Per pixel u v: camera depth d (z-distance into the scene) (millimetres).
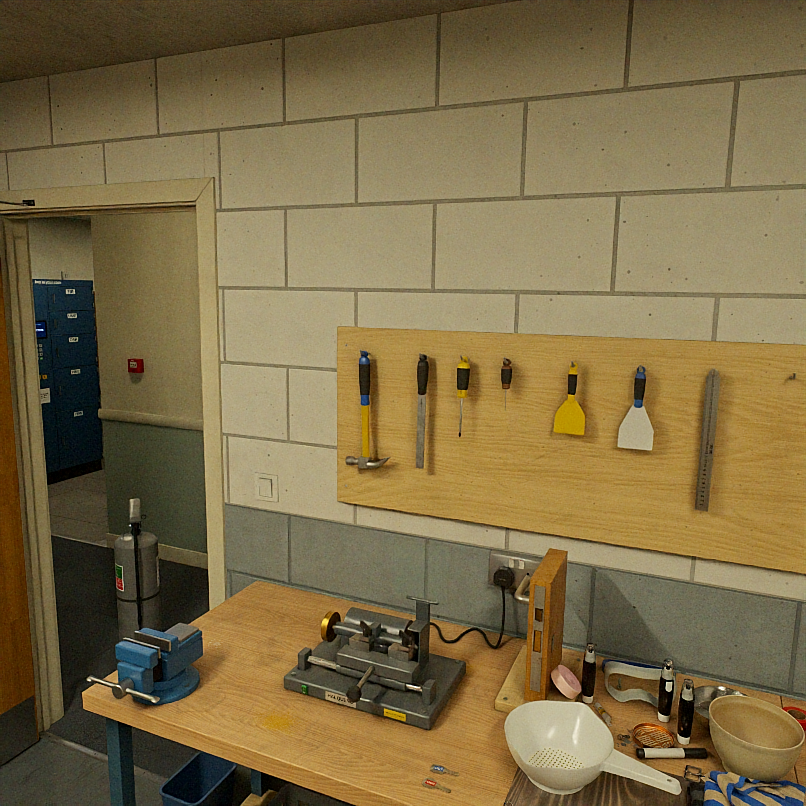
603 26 1500
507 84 1601
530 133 1596
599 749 1278
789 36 1365
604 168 1541
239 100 1901
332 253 1852
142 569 3179
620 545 1650
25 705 2610
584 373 1600
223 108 1925
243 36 1811
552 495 1674
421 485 1816
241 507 2112
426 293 1759
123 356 4411
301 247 1888
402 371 1790
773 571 1520
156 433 4392
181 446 4322
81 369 6355
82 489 6047
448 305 1739
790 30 1363
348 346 1844
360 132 1768
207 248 2003
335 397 1914
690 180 1474
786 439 1449
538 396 1652
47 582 2719
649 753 1315
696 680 1591
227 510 2132
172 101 1992
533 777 1203
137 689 1427
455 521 1819
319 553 2014
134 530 3152
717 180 1453
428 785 1235
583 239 1582
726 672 1593
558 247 1607
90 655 3322
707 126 1446
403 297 1786
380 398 1828
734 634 1573
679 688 1557
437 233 1723
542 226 1615
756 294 1458
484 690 1537
